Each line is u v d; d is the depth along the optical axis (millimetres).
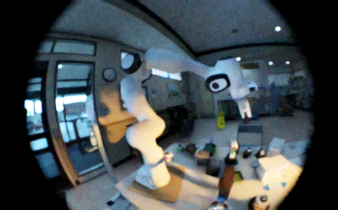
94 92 1364
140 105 412
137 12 1092
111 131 1595
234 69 280
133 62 346
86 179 933
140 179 458
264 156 395
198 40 2811
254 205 139
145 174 428
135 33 1539
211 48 3391
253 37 2021
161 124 486
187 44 2950
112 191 877
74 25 626
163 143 2635
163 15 1569
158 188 394
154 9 1337
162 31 1749
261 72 2966
